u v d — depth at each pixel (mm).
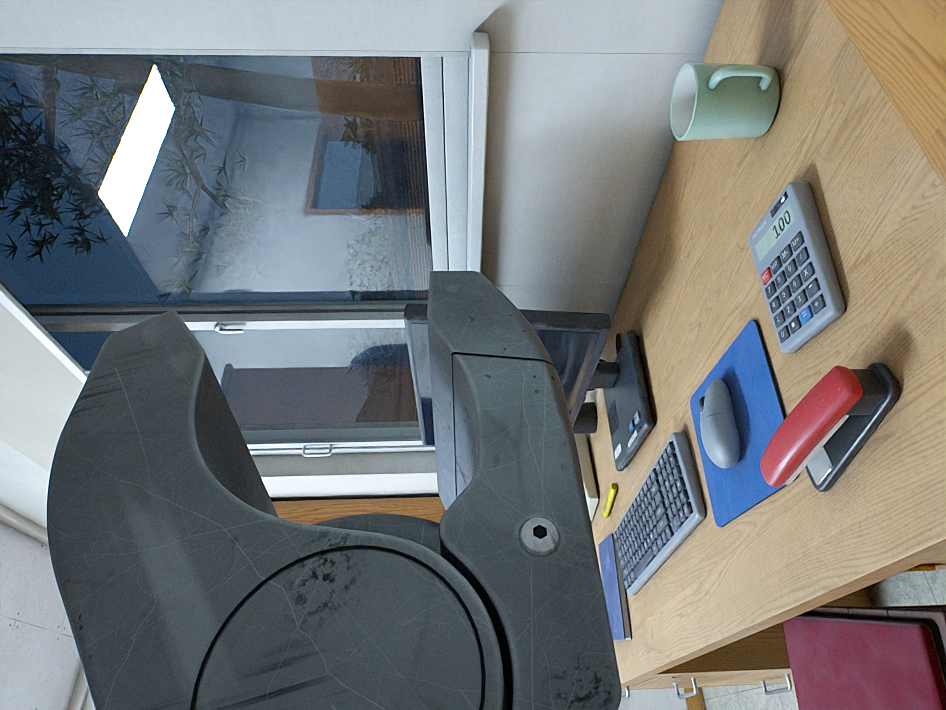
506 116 930
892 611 889
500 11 798
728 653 1527
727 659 1519
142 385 119
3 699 2241
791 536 640
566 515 96
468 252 1179
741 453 741
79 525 94
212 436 121
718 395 753
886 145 490
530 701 78
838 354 556
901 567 505
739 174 743
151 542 92
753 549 723
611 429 1288
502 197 1065
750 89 641
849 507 544
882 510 502
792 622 1117
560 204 1084
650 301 1090
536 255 1194
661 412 1041
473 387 115
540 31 822
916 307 461
